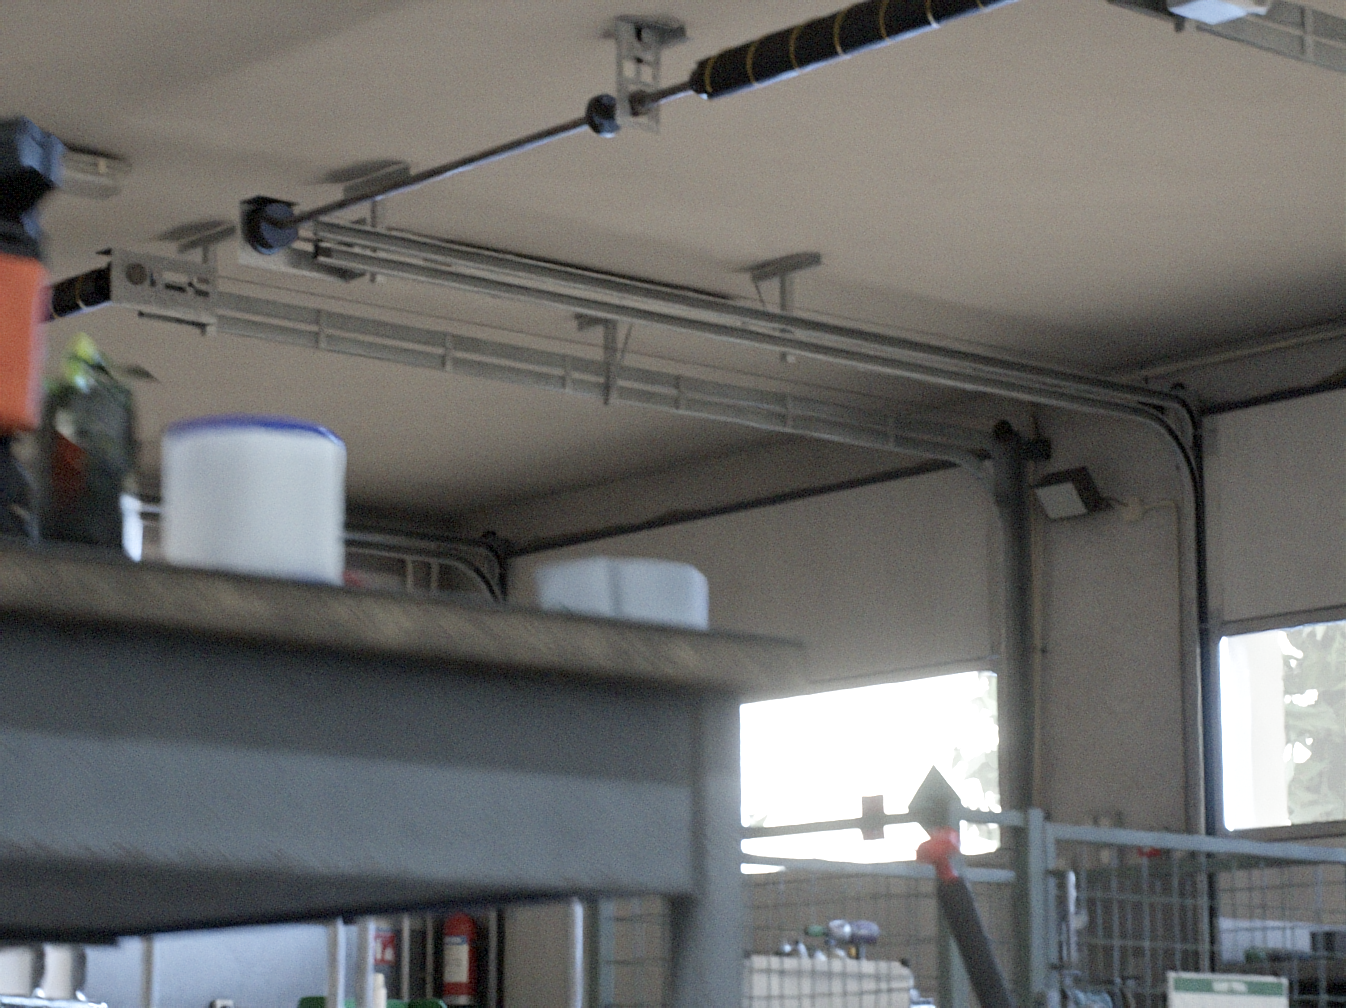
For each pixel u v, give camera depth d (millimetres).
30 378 2038
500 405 14031
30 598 2003
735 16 9250
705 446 14856
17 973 5615
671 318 11419
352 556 16116
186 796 2095
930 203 11073
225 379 13547
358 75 9744
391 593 2173
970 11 8372
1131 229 11395
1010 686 13557
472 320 12601
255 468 2171
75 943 2898
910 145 10436
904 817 5745
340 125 10215
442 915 15940
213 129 10253
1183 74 9765
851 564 14327
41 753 2035
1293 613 12589
